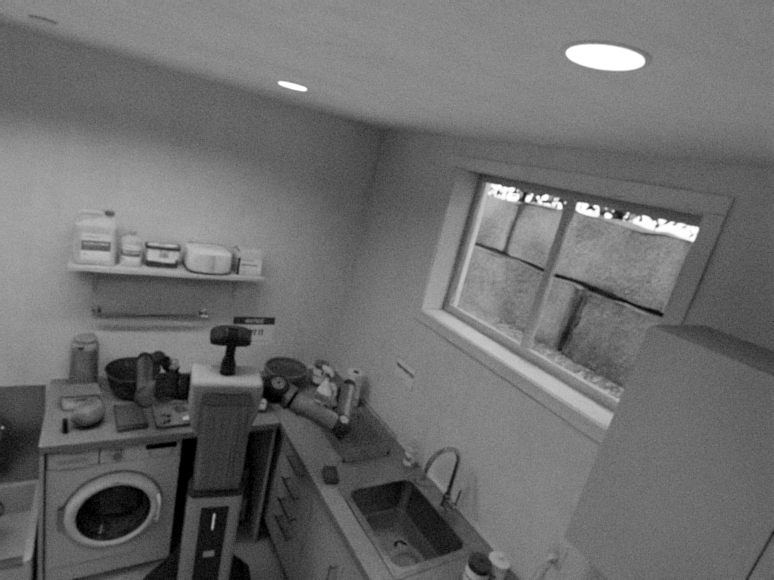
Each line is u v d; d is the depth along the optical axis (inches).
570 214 77.35
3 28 76.05
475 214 97.15
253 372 81.12
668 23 20.87
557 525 69.12
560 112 45.91
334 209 117.95
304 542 91.88
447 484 90.47
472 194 96.96
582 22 23.04
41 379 97.12
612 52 25.86
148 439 87.49
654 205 61.82
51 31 70.53
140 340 104.77
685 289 55.40
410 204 106.00
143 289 101.41
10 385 94.55
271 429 104.23
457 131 83.15
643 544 46.21
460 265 99.90
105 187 91.30
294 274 118.53
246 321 116.18
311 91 73.86
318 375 120.37
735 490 39.86
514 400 77.48
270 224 110.91
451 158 93.79
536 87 38.25
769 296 48.71
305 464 89.83
